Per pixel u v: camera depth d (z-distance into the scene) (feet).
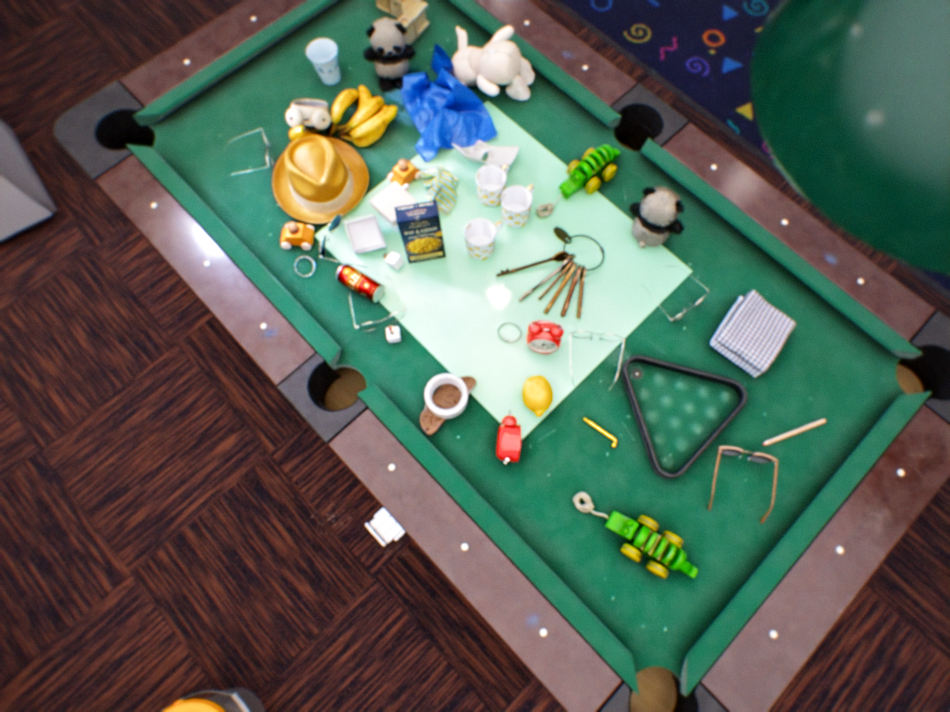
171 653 6.343
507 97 5.684
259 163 5.424
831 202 1.526
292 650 6.358
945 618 6.495
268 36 5.740
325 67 5.472
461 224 5.213
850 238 8.048
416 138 5.522
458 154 5.455
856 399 4.719
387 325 4.907
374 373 4.771
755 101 1.659
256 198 5.302
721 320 4.937
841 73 1.430
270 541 6.724
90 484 6.921
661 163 5.281
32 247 7.937
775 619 4.057
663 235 4.940
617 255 5.121
